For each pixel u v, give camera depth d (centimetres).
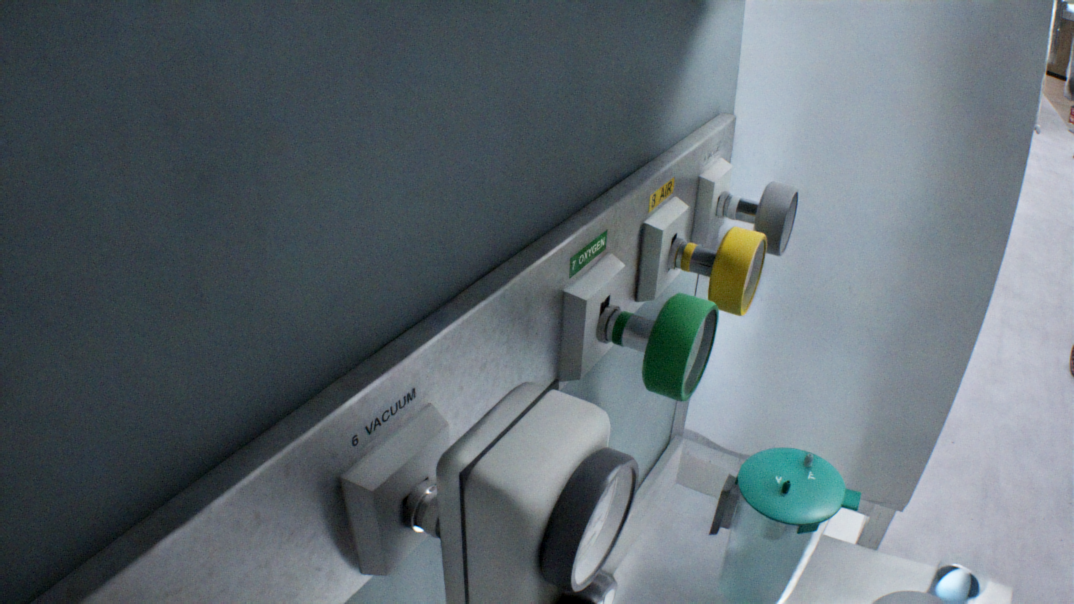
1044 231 410.2
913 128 79.2
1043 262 365.9
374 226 30.2
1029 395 250.5
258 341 26.0
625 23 45.7
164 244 21.1
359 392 29.6
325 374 30.0
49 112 16.0
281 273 26.2
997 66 69.4
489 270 39.6
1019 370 266.8
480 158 35.7
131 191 19.5
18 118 15.1
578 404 28.5
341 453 29.3
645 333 45.1
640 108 51.7
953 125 75.2
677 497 91.7
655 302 67.5
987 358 275.7
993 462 216.8
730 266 51.4
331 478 29.1
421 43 29.3
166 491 23.3
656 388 43.8
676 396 43.4
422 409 33.8
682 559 82.3
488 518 25.1
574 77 41.8
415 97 30.1
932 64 74.4
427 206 33.1
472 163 35.3
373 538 31.0
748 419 108.1
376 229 30.4
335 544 30.4
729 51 67.8
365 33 26.3
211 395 24.5
